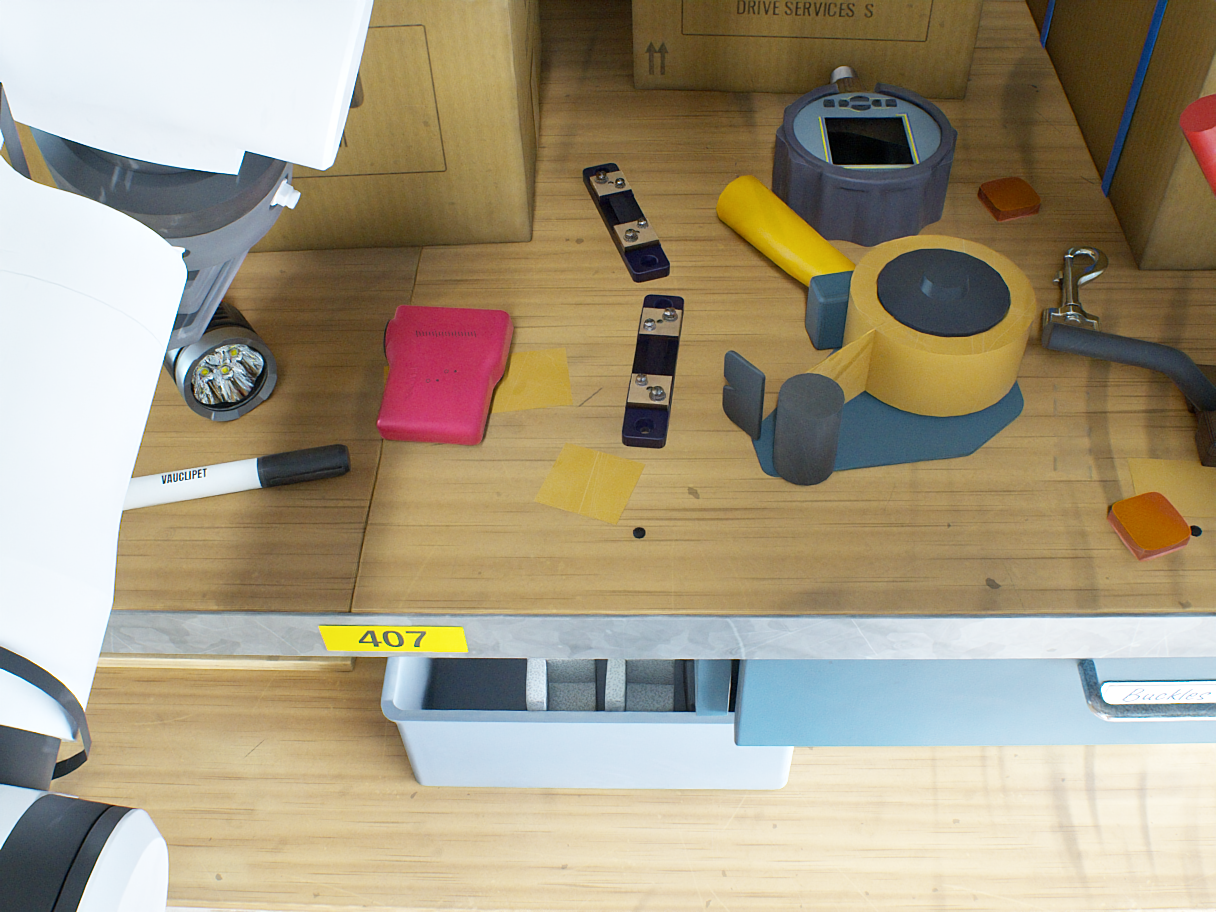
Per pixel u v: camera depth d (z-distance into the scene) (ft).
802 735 2.405
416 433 2.222
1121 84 2.607
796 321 2.472
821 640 2.053
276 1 1.068
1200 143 1.772
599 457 2.247
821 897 3.590
